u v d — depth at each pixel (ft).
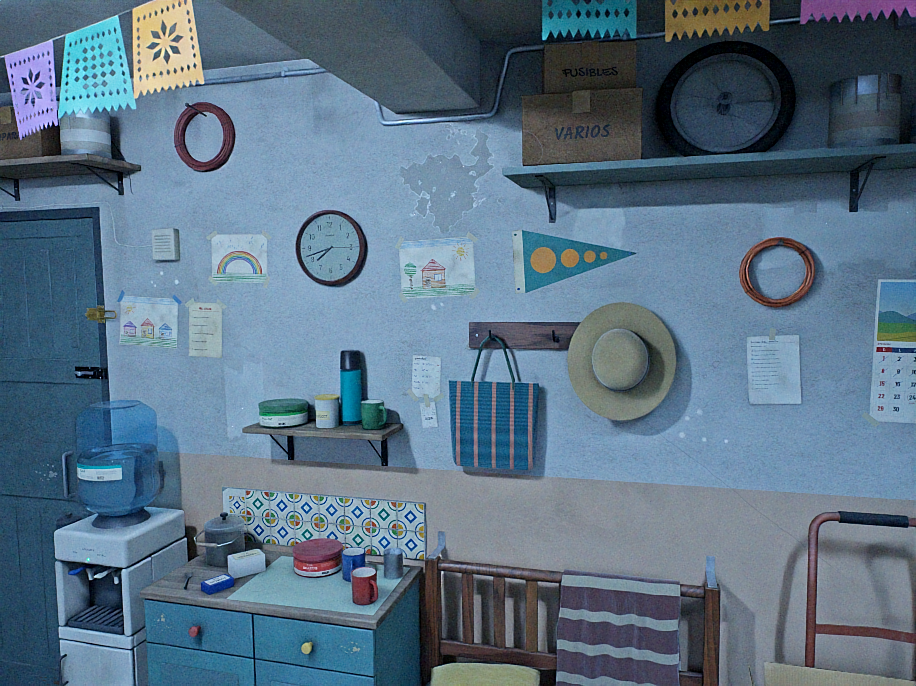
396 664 7.442
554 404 7.698
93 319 9.335
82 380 9.486
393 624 7.345
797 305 6.938
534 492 7.844
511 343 7.715
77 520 8.430
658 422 7.405
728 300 7.112
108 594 8.417
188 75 5.346
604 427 7.567
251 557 7.935
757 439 7.145
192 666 7.466
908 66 6.509
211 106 8.479
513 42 7.496
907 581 6.870
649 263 7.296
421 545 8.247
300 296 8.451
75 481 9.663
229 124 8.431
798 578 7.146
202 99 8.600
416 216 7.960
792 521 7.117
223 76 8.494
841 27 6.634
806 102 6.768
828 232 6.807
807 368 6.961
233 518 8.404
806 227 6.857
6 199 9.570
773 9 6.781
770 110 6.861
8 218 9.587
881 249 6.694
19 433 9.917
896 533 6.861
